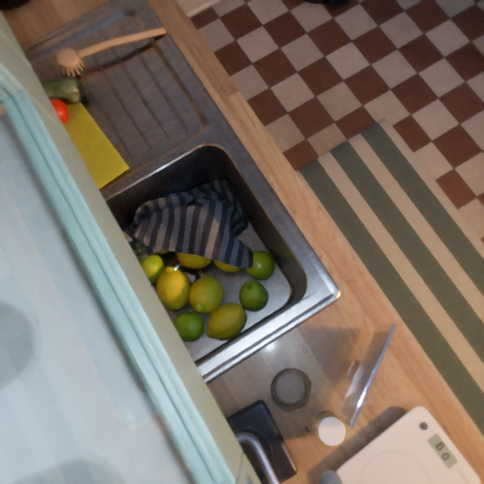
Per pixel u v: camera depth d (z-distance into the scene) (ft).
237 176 3.142
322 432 2.281
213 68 3.239
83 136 3.139
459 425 2.569
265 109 6.466
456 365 5.448
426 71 6.518
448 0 6.813
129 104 3.206
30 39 3.368
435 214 5.943
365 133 6.286
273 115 6.436
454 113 6.329
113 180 3.061
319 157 6.220
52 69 3.308
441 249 5.819
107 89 3.245
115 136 3.146
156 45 3.306
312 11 6.862
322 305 2.762
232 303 3.202
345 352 2.697
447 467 2.457
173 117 3.165
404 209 5.979
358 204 6.023
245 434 1.459
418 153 6.196
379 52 6.630
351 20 6.792
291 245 2.872
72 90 3.066
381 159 6.175
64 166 0.852
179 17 3.364
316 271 2.822
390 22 6.755
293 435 2.591
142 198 3.251
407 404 2.609
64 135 1.053
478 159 6.138
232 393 2.664
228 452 0.776
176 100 3.199
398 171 6.121
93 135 3.138
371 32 6.724
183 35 3.322
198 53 3.277
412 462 2.471
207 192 3.366
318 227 2.903
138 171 3.047
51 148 0.862
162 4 3.400
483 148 6.176
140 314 0.774
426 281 5.723
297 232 2.887
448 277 5.723
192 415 0.728
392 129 6.282
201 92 3.180
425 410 2.536
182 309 3.359
